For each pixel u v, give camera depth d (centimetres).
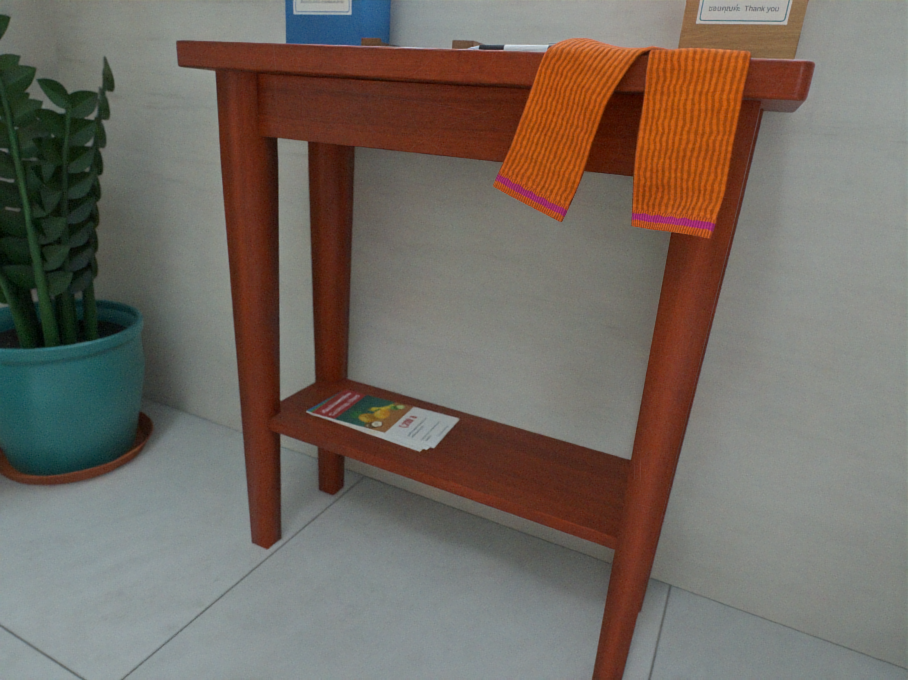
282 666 81.4
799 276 80.1
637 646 88.8
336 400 100.2
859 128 72.9
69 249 109.4
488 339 103.1
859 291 77.6
